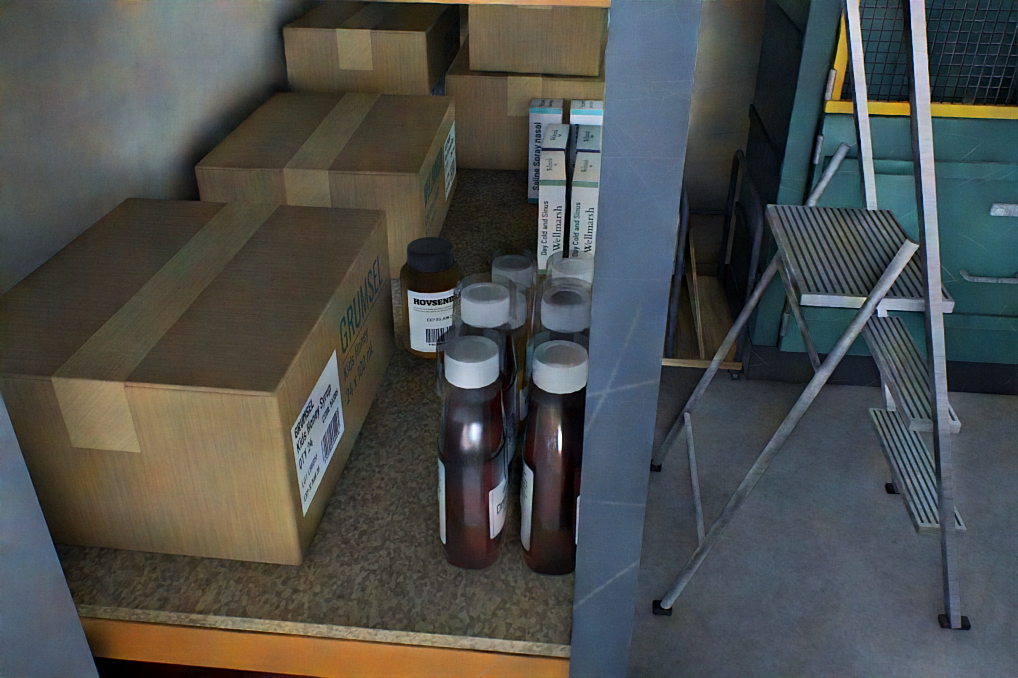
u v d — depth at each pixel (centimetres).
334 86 125.1
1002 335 242.7
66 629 50.1
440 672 58.0
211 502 59.1
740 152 274.8
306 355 59.2
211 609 58.0
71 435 57.4
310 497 61.8
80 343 58.8
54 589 48.7
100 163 84.5
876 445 235.2
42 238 76.2
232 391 54.2
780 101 235.1
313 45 122.4
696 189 293.0
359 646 57.5
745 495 167.3
